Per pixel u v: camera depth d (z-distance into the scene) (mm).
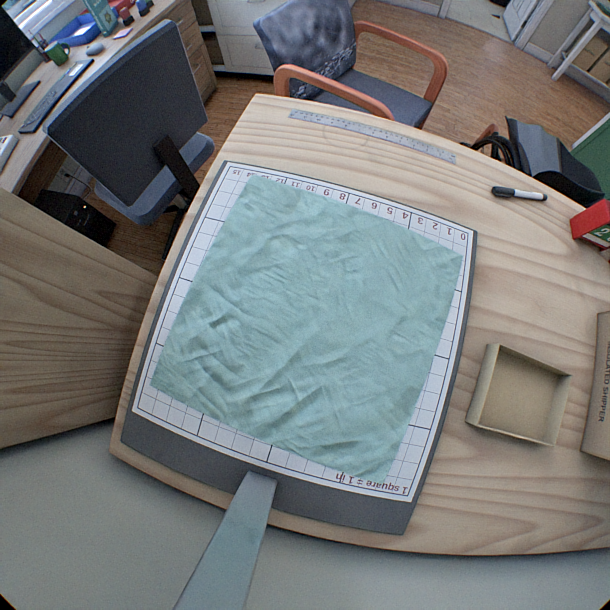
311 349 320
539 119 1581
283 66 762
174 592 155
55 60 708
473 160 402
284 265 341
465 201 384
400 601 200
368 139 407
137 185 681
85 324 317
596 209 315
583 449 289
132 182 656
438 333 322
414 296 332
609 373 289
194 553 215
